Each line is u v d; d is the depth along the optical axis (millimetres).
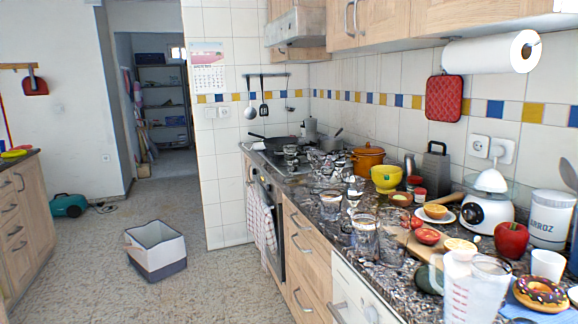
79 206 3440
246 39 2401
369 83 1812
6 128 3329
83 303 2090
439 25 881
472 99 1187
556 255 760
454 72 983
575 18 715
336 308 991
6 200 2027
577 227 755
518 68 800
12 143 3423
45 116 3468
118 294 2166
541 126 968
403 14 1011
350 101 2037
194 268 2432
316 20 1505
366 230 887
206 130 2450
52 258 2651
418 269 749
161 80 6586
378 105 1754
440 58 1308
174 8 4307
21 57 3291
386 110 1691
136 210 3580
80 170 3689
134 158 4758
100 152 3716
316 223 1121
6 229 1989
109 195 3846
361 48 1354
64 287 2263
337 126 2244
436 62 1330
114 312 1997
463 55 912
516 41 779
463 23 808
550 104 937
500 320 643
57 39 3356
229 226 2678
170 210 3541
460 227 1030
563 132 913
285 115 2628
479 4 760
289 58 2114
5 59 3252
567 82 889
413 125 1507
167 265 2327
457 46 939
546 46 930
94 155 3703
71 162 3642
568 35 874
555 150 938
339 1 1381
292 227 1529
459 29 844
